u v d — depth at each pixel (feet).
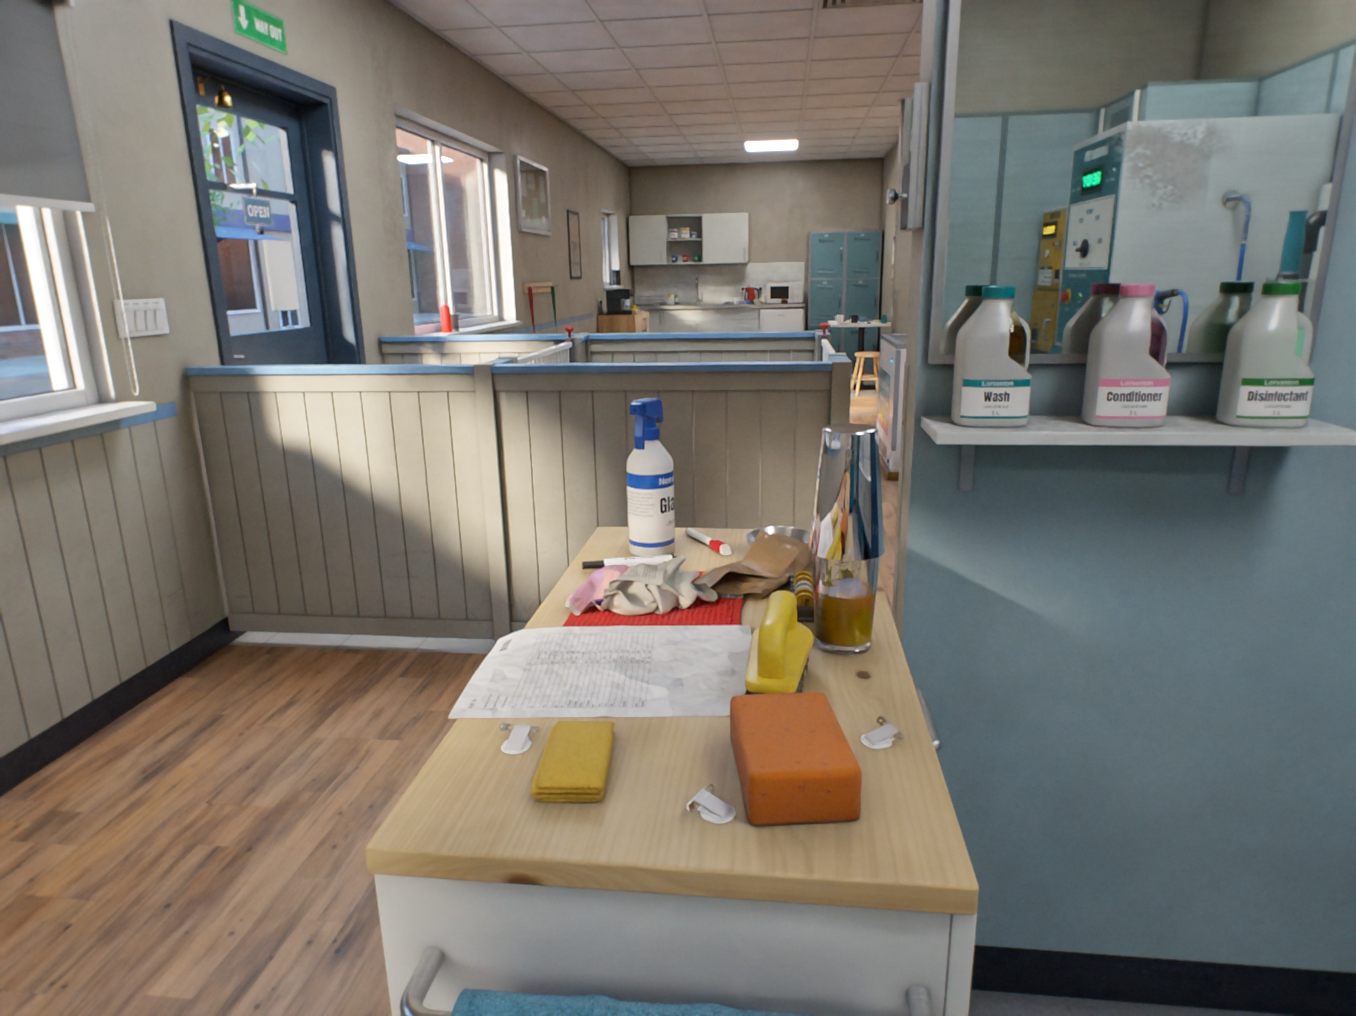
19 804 7.418
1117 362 3.924
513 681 2.914
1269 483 4.335
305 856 6.673
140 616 9.166
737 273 38.385
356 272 13.657
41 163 7.819
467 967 2.176
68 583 8.239
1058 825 4.960
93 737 8.496
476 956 2.164
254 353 11.884
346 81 13.356
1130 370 3.921
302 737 8.419
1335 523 4.346
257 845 6.815
